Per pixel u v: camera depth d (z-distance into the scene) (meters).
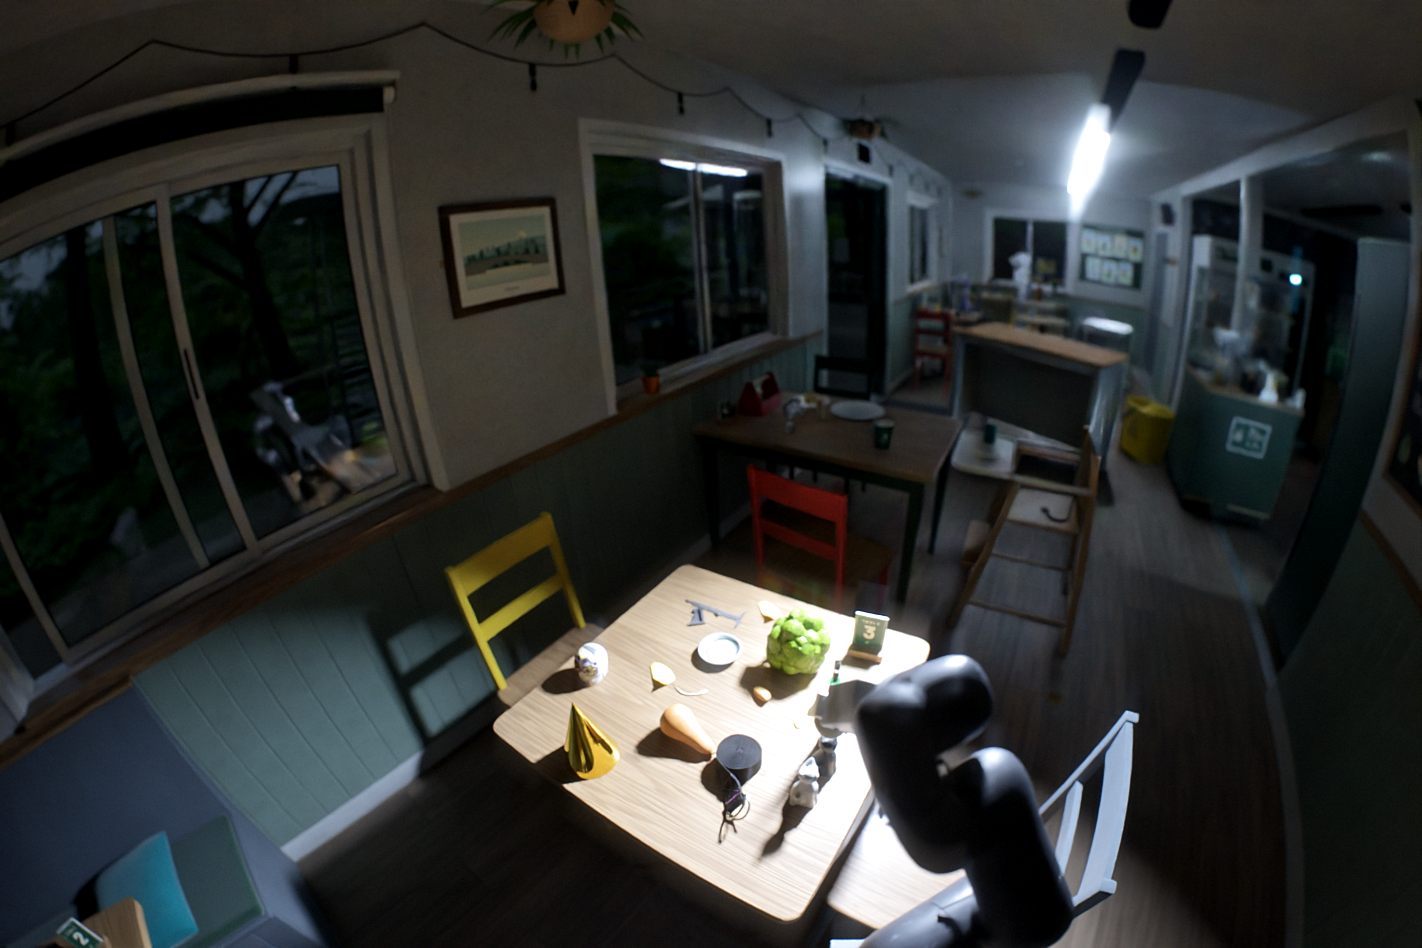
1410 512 0.547
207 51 0.574
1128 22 0.956
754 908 0.597
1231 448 2.276
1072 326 6.180
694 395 2.461
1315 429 2.930
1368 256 0.802
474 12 1.127
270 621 1.073
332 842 1.197
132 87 0.468
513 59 1.263
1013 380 3.578
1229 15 0.603
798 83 2.365
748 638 1.151
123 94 0.456
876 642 1.043
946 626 2.100
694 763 0.852
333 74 0.841
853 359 3.008
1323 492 1.246
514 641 1.833
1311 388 2.954
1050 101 2.087
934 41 1.592
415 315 1.308
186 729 0.838
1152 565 2.204
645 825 0.737
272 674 1.077
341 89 0.890
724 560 2.726
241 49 0.661
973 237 6.604
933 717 0.349
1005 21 1.262
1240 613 1.694
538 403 1.744
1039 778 1.333
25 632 1.621
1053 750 1.417
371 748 1.361
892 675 0.445
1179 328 3.884
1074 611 1.750
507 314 1.563
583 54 1.494
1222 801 0.957
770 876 0.640
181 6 0.466
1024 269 5.804
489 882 1.177
